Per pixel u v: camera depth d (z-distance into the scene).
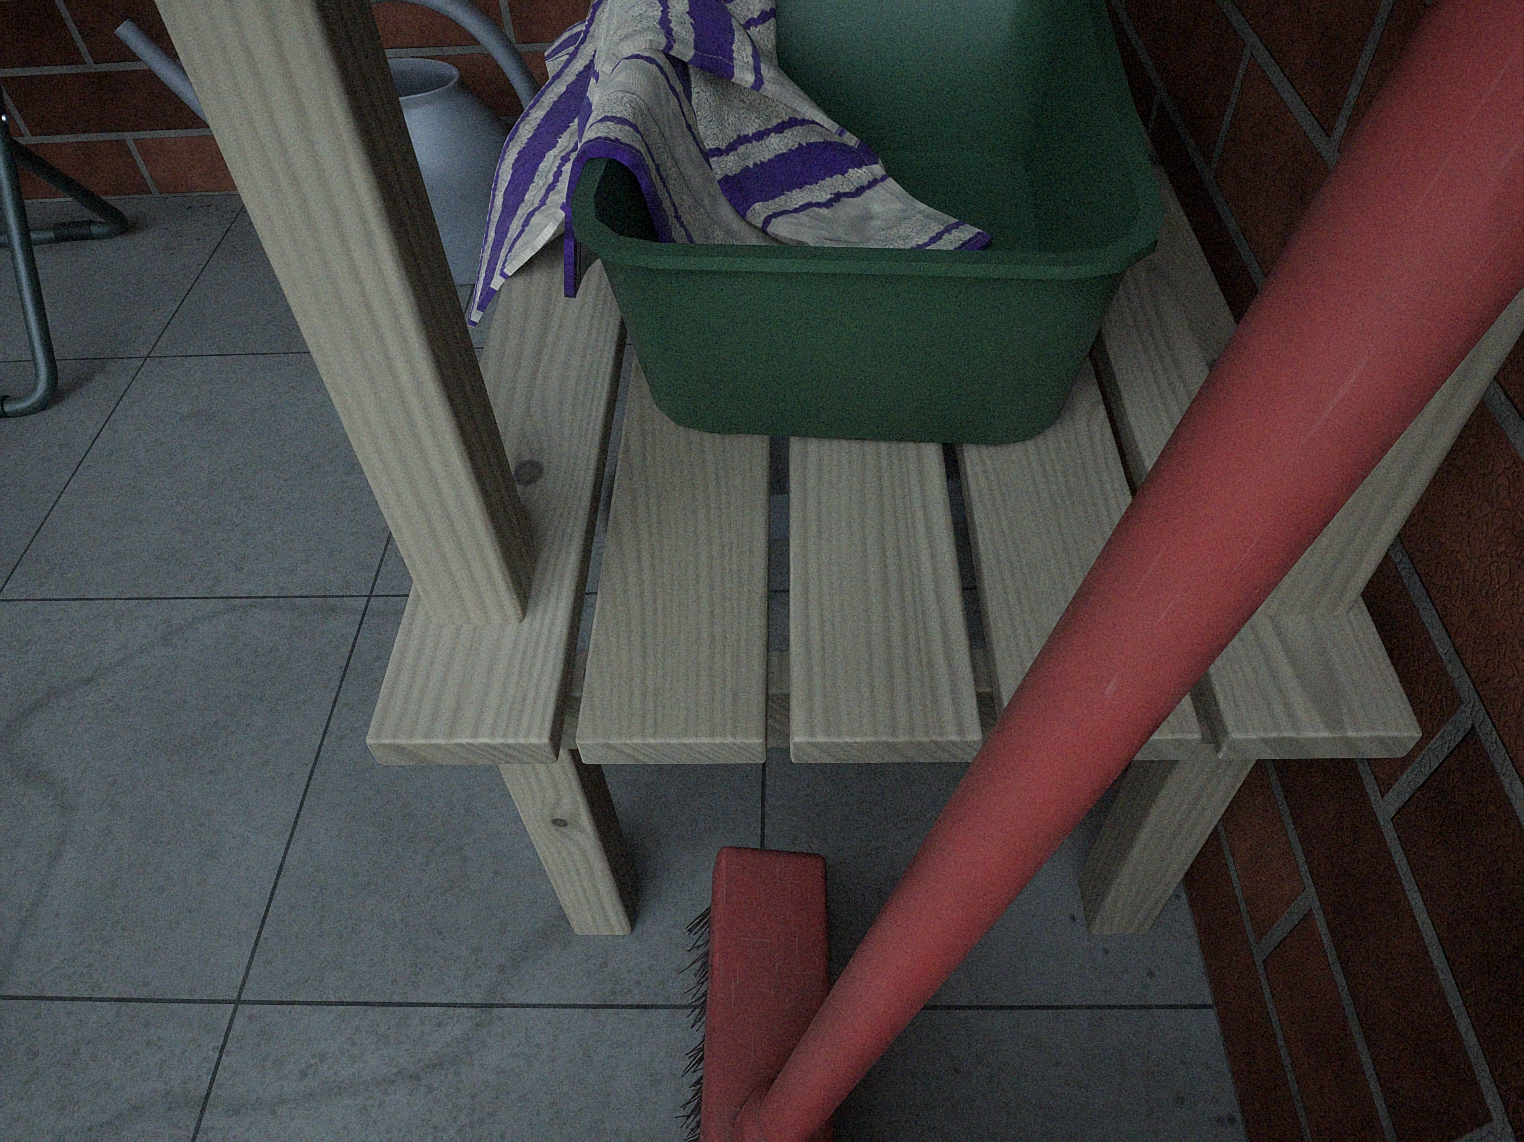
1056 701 0.171
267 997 0.593
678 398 0.427
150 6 1.032
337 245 0.263
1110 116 0.414
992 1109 0.541
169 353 0.996
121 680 0.744
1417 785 0.376
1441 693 0.361
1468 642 0.345
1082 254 0.347
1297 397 0.118
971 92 0.555
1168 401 0.447
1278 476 0.125
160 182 1.179
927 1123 0.539
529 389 0.469
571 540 0.408
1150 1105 0.539
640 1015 0.580
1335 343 0.112
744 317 0.383
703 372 0.409
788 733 0.398
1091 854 0.588
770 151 0.522
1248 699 0.348
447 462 0.320
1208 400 0.130
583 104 0.519
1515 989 0.322
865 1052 0.302
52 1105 0.558
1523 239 0.099
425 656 0.374
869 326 0.380
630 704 0.357
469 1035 0.576
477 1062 0.566
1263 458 0.125
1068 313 0.369
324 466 0.882
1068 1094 0.544
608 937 0.609
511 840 0.652
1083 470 0.422
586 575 0.411
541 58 1.069
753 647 0.371
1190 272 0.507
